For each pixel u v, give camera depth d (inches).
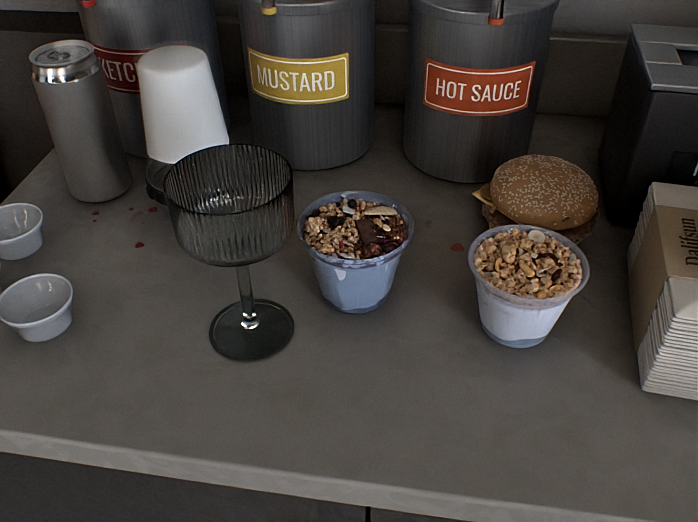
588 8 30.23
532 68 25.54
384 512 20.05
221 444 18.72
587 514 16.98
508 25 23.82
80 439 18.90
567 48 30.73
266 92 27.35
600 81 31.48
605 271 24.06
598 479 17.70
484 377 20.42
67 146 25.68
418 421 19.22
